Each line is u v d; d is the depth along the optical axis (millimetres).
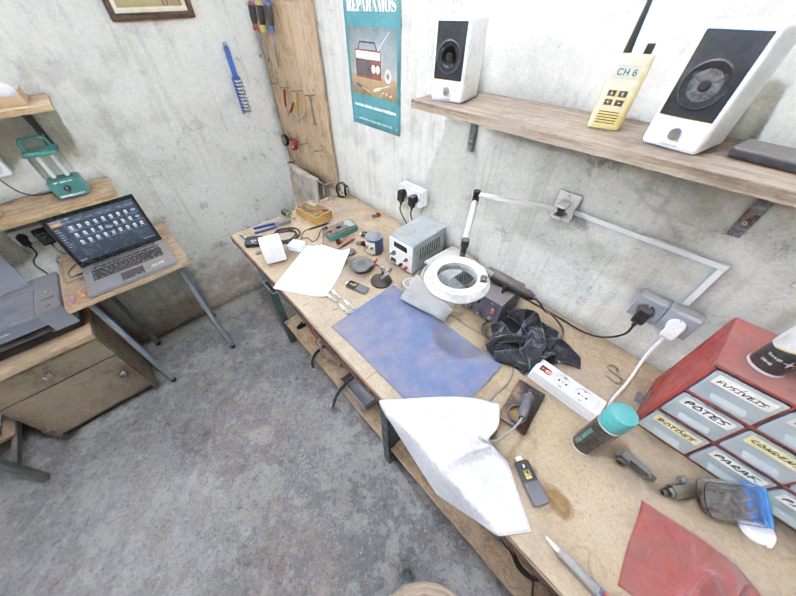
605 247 791
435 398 787
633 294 796
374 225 1392
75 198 1256
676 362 799
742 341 578
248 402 1660
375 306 1027
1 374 1189
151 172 1517
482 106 722
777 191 410
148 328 1929
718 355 561
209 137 1599
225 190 1792
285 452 1474
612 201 728
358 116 1263
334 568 1173
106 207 1321
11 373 1208
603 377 825
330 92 1328
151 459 1466
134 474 1421
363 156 1376
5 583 1165
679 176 475
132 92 1325
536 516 612
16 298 1285
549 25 654
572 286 916
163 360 1866
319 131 1518
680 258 683
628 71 517
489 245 1079
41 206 1213
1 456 1492
